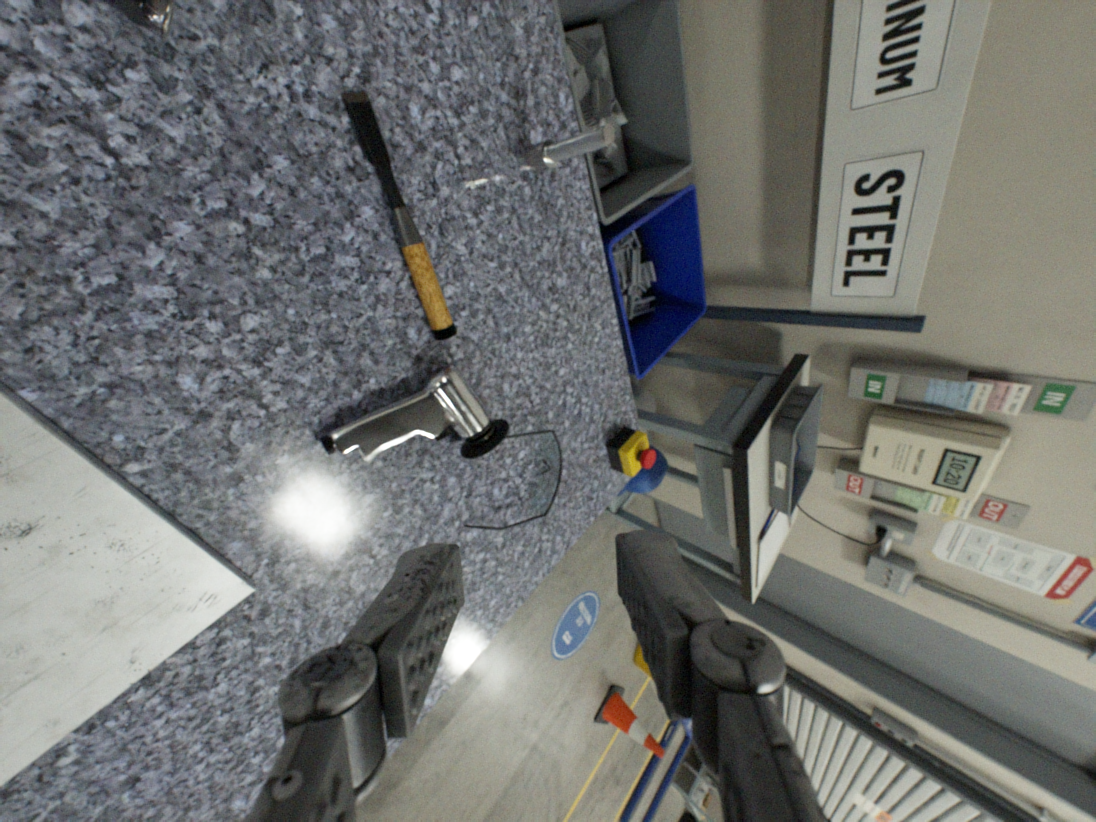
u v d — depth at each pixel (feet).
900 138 2.358
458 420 1.561
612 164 3.083
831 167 2.649
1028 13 1.979
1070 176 2.192
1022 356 2.784
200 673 1.273
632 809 12.139
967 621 4.475
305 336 1.259
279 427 1.267
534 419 2.067
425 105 1.347
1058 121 2.111
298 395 1.284
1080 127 2.078
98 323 0.952
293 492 1.341
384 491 1.572
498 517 2.050
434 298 1.440
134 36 0.891
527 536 2.247
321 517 1.425
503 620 2.272
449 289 1.564
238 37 1.004
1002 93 2.174
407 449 1.599
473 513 1.924
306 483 1.363
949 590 4.381
